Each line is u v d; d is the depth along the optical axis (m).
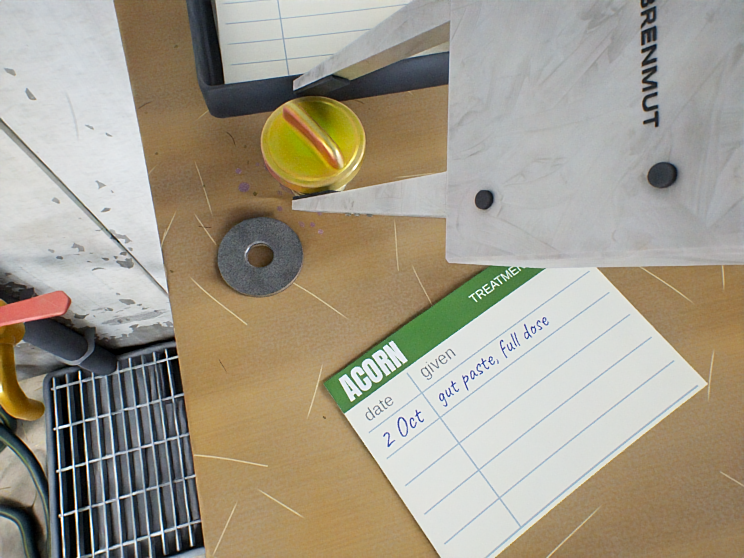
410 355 0.309
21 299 0.839
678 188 0.150
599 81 0.166
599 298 0.321
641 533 0.285
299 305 0.319
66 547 1.045
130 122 0.580
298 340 0.313
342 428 0.298
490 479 0.290
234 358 0.309
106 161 0.626
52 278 0.834
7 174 0.611
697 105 0.148
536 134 0.180
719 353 0.314
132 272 0.878
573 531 0.285
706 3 0.148
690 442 0.299
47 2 0.447
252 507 0.286
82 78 0.518
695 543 0.284
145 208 0.726
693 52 0.150
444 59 0.343
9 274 0.796
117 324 1.050
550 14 0.179
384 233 0.334
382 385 0.304
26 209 0.672
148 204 0.719
